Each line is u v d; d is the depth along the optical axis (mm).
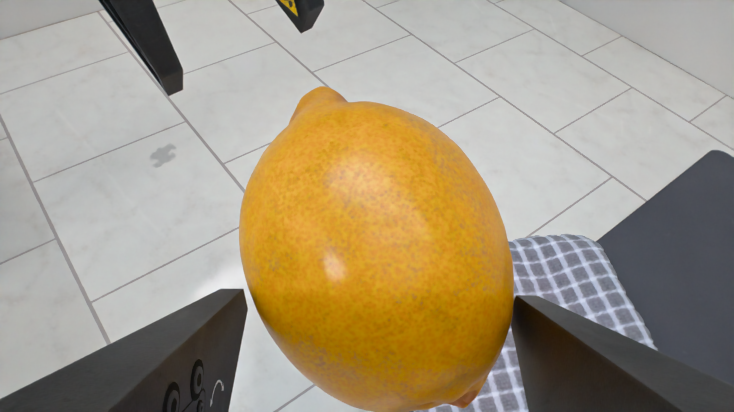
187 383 100
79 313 359
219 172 453
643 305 387
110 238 401
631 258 415
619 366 90
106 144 468
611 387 92
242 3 641
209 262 393
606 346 102
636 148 508
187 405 99
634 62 609
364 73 560
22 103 498
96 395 72
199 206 427
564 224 439
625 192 468
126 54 558
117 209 420
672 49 605
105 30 587
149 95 516
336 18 630
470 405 266
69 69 536
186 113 501
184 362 98
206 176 450
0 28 558
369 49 591
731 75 566
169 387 89
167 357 89
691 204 458
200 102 513
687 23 579
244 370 340
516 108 537
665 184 478
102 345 345
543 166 483
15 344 341
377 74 560
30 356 336
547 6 684
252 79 542
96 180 439
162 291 374
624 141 514
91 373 80
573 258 321
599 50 621
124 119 491
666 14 593
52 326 351
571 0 681
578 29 650
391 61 578
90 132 477
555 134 514
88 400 70
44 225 405
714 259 419
